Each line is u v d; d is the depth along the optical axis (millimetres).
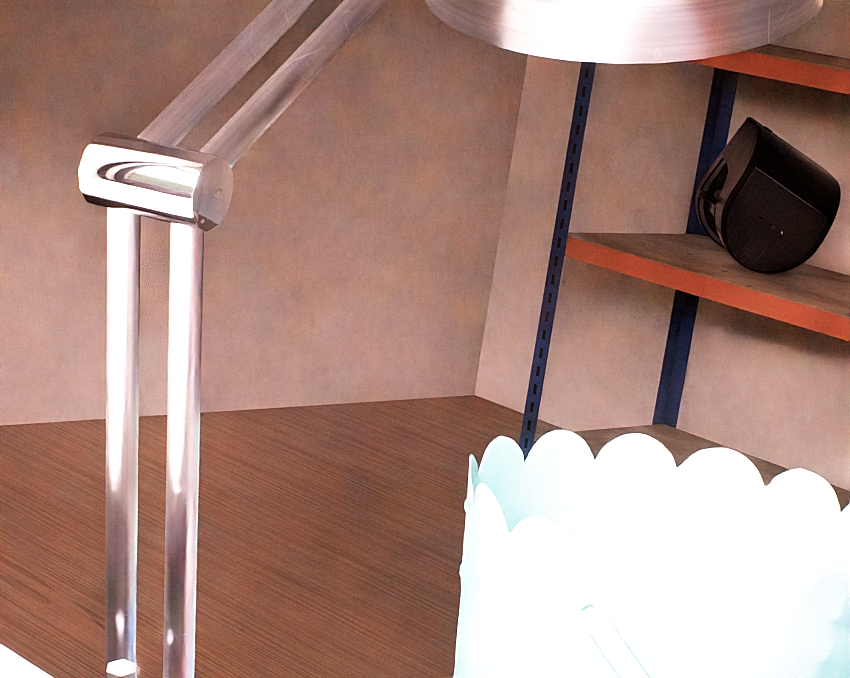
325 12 4486
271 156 4482
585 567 805
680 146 4611
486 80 4860
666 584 796
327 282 4679
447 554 3786
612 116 4750
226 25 4317
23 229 4105
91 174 493
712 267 4093
